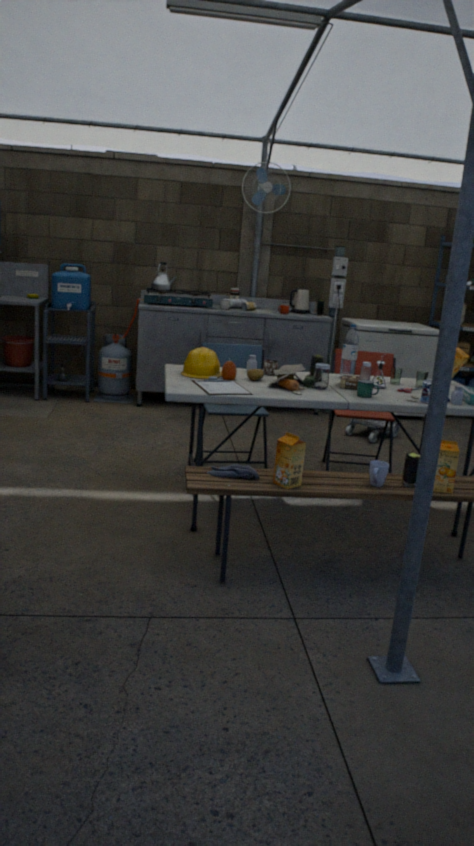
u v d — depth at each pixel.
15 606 2.567
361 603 2.806
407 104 4.915
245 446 4.911
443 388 2.054
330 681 2.270
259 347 4.277
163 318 5.611
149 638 2.436
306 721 2.062
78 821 1.628
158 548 3.165
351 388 3.520
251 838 1.622
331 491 2.825
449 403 3.378
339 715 2.101
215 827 1.646
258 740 1.964
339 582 2.974
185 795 1.739
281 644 2.466
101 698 2.091
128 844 1.576
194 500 3.343
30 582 2.755
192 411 3.836
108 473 4.117
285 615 2.668
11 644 2.326
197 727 1.998
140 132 5.839
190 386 3.279
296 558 3.177
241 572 2.996
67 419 5.242
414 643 2.537
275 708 2.112
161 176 6.015
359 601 2.822
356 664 2.377
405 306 6.620
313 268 6.404
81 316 6.273
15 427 4.916
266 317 5.692
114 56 4.357
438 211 6.394
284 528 3.512
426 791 1.812
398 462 4.821
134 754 1.868
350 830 1.667
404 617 2.267
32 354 6.313
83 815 1.648
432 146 5.785
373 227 6.364
